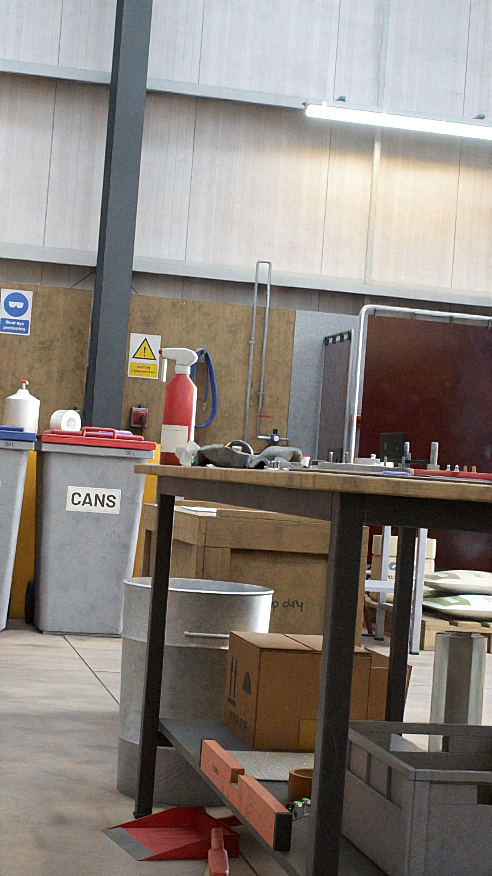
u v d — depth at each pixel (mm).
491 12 11167
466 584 7502
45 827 3162
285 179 10815
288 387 10578
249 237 10753
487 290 11136
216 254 10701
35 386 10199
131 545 6800
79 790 3548
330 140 10893
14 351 10172
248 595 3505
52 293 10230
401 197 11001
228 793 2544
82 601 6762
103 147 10535
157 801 3474
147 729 3301
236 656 3263
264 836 2279
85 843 3053
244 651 3191
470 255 11111
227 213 10721
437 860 2034
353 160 10926
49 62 10461
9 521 6679
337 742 1917
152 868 2898
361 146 10939
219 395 10471
